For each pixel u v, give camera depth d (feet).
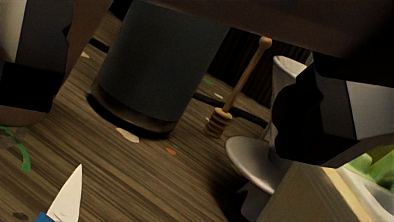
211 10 0.188
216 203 1.217
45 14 0.288
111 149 1.196
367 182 0.746
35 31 0.280
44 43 0.279
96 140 1.199
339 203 0.667
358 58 0.207
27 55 0.271
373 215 0.638
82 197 0.952
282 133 0.386
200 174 1.326
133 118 1.317
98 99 1.343
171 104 1.334
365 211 0.653
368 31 0.197
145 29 1.263
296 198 0.771
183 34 1.251
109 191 1.020
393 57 0.205
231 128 1.842
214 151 1.535
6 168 0.913
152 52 1.266
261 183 1.110
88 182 1.011
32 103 0.302
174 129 1.533
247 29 0.201
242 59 2.551
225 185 1.343
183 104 1.372
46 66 0.273
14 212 0.812
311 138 0.351
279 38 0.205
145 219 0.993
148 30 1.260
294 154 0.369
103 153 1.157
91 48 1.868
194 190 1.221
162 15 1.243
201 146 1.518
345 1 0.182
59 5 0.295
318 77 0.362
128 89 1.298
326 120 0.346
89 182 1.013
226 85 2.449
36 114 1.091
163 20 1.244
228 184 1.359
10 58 0.260
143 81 1.287
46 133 1.107
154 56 1.267
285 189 0.813
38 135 1.081
